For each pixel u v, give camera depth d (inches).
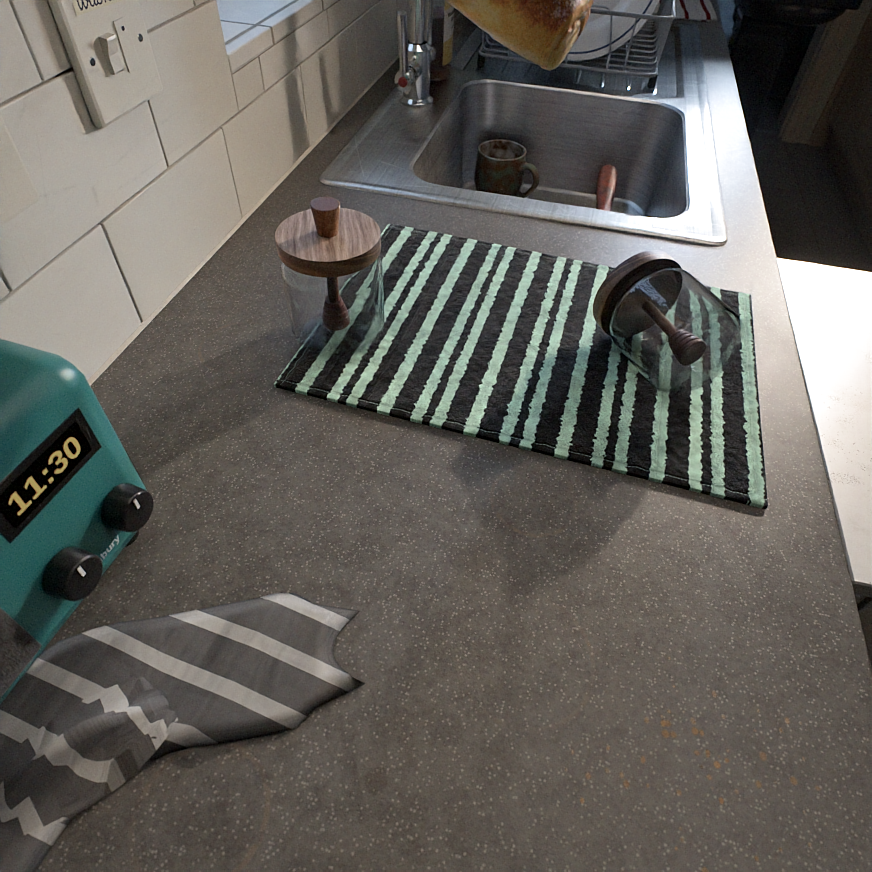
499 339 22.33
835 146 119.13
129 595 15.21
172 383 20.32
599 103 40.15
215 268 24.91
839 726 13.78
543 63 15.04
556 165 43.42
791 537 17.18
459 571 16.04
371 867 11.69
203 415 19.41
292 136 30.37
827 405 22.57
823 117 120.97
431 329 22.57
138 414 19.33
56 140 16.91
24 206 14.69
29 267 16.91
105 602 15.06
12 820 11.77
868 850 12.20
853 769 13.19
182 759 12.80
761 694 14.20
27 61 15.57
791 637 15.17
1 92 15.06
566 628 15.09
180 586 15.43
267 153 28.32
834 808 12.68
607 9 38.88
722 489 18.05
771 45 93.55
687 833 12.27
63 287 18.23
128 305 21.18
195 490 17.44
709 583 16.10
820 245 98.26
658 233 27.96
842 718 13.90
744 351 22.44
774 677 14.48
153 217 21.48
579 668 14.43
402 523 16.97
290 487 17.65
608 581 16.01
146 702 13.16
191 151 22.88
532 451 18.95
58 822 11.84
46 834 11.68
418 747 13.14
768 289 25.50
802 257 95.55
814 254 96.31
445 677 14.17
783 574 16.37
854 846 12.24
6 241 16.05
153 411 19.44
